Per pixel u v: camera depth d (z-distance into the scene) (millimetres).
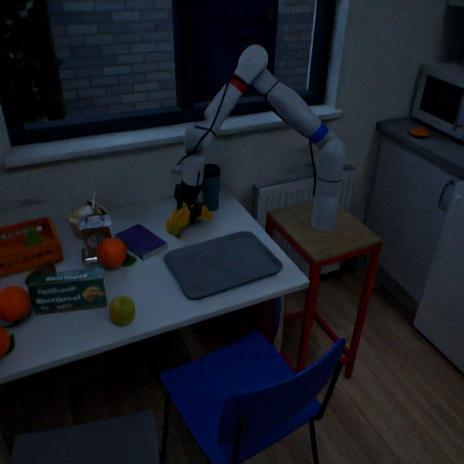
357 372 2196
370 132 2352
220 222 1852
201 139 1500
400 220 2383
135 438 1368
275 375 1582
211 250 1688
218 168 1850
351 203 2553
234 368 1602
